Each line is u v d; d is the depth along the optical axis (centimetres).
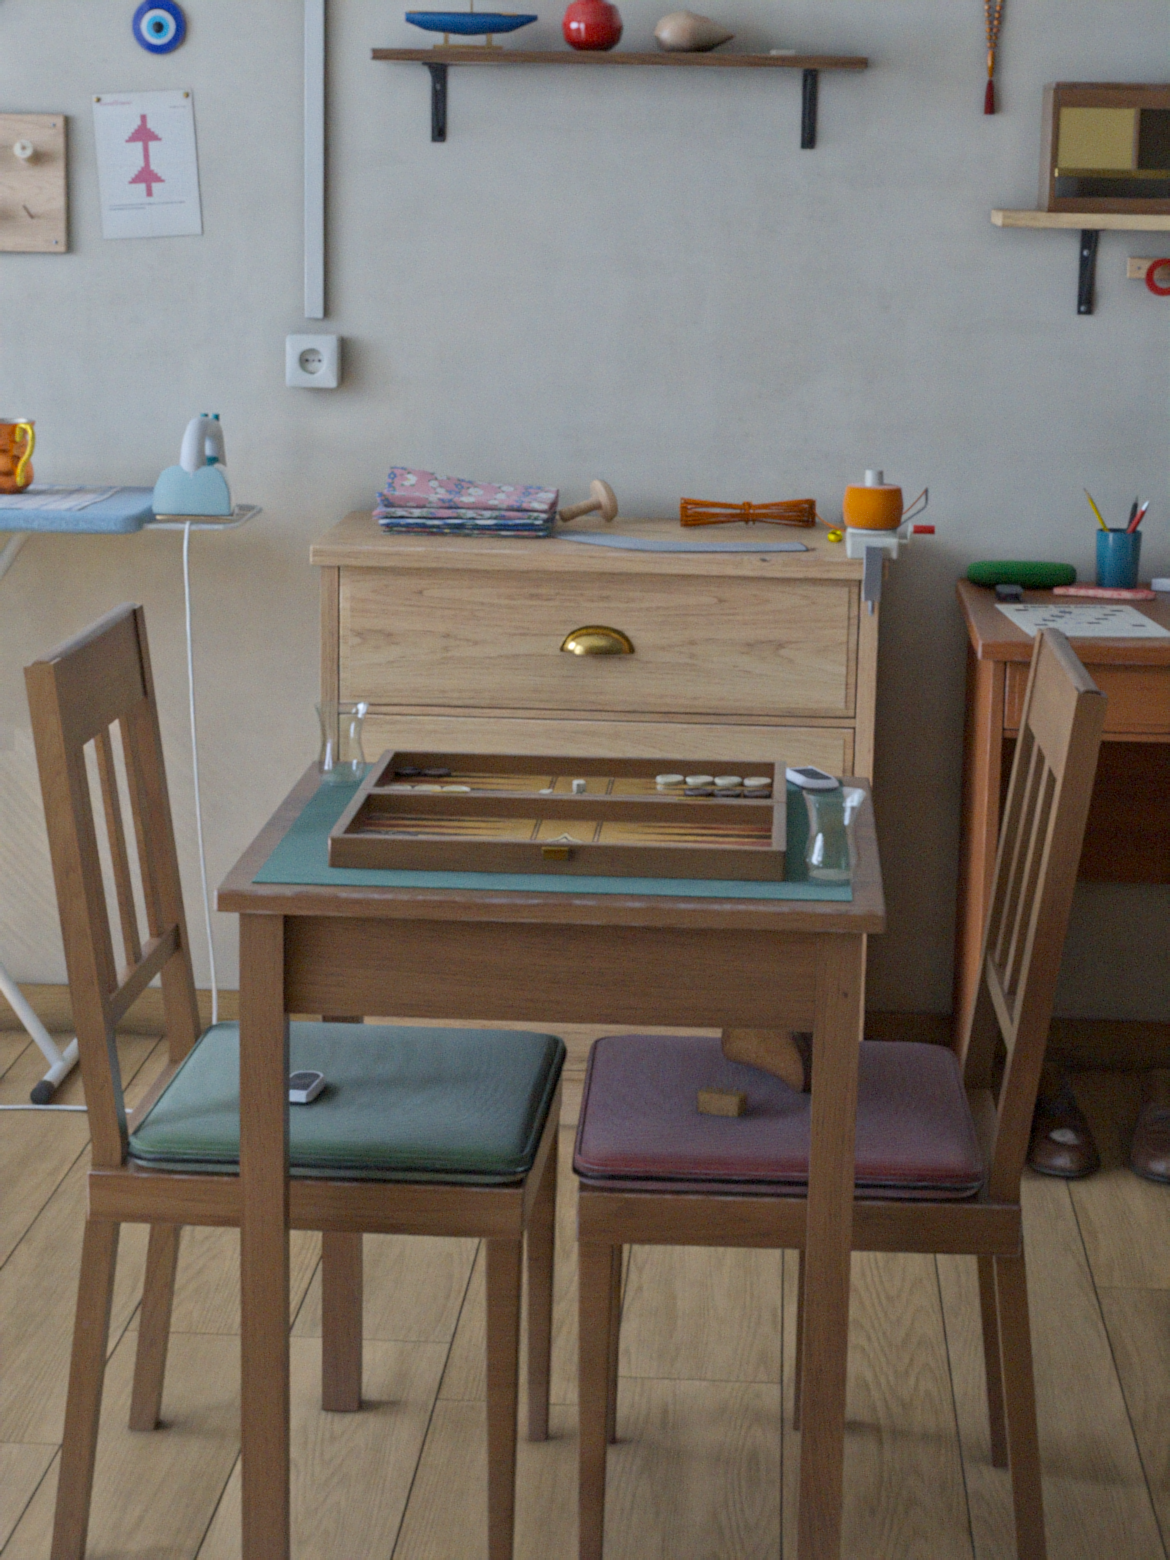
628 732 437.9
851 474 468.5
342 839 289.4
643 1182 294.4
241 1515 295.9
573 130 461.0
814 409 466.9
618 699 437.0
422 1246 401.0
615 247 464.0
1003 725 420.8
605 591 434.1
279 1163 288.7
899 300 463.0
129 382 472.3
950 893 480.2
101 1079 298.2
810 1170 285.7
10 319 471.5
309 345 465.5
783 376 466.2
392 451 472.0
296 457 473.1
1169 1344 373.0
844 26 455.7
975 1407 353.4
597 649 433.1
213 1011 490.3
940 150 458.4
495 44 459.2
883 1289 389.0
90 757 484.2
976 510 468.5
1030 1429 299.6
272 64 461.7
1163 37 453.3
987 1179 300.8
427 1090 311.2
